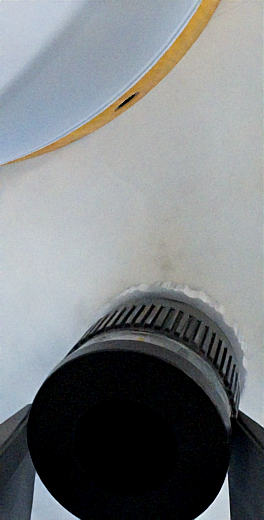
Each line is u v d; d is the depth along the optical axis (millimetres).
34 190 191
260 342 189
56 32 81
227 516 214
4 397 220
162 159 177
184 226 183
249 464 147
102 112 154
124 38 108
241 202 176
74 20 82
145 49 126
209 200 178
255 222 177
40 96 103
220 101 167
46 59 88
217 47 161
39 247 197
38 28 80
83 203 188
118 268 193
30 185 190
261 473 137
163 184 180
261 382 194
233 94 165
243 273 183
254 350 191
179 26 135
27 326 208
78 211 190
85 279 197
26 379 215
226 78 164
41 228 195
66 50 91
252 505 144
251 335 189
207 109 169
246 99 165
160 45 134
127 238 189
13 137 121
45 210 192
